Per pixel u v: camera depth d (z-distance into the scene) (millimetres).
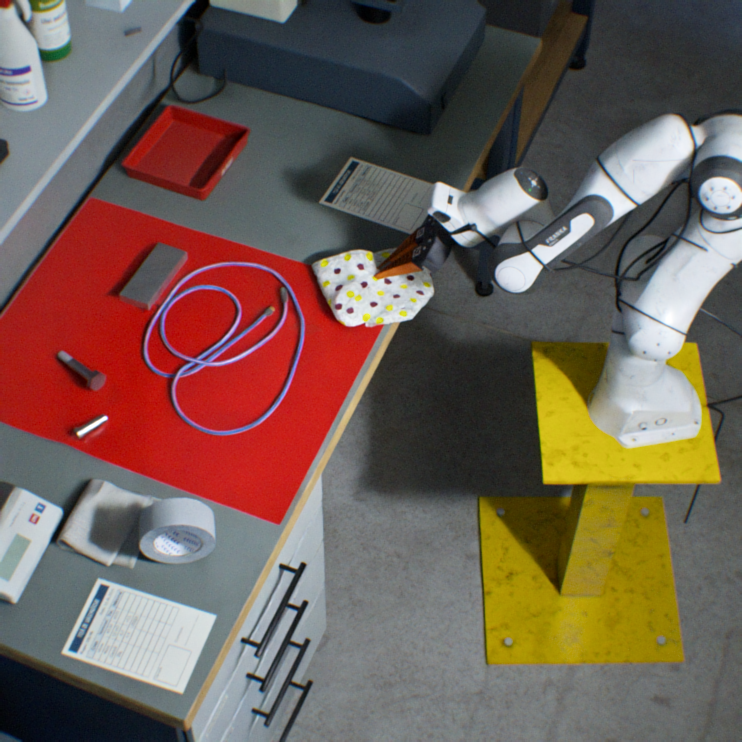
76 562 2302
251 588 2279
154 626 2230
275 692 2753
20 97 2225
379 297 2641
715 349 3699
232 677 2402
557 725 3033
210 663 2193
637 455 2665
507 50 3134
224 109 2998
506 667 3121
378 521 3358
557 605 3207
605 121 4250
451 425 3536
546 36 4158
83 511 2333
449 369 3646
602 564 3112
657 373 2573
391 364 3654
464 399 3587
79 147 2774
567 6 4254
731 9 4624
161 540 2291
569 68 4401
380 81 2866
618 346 2544
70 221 2787
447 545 3319
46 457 2432
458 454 3481
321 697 3071
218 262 2720
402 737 3013
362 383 2549
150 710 2149
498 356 3675
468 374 3637
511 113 3302
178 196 2833
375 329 2620
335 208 2814
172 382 2523
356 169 2883
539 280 2381
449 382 3620
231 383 2538
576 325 3744
